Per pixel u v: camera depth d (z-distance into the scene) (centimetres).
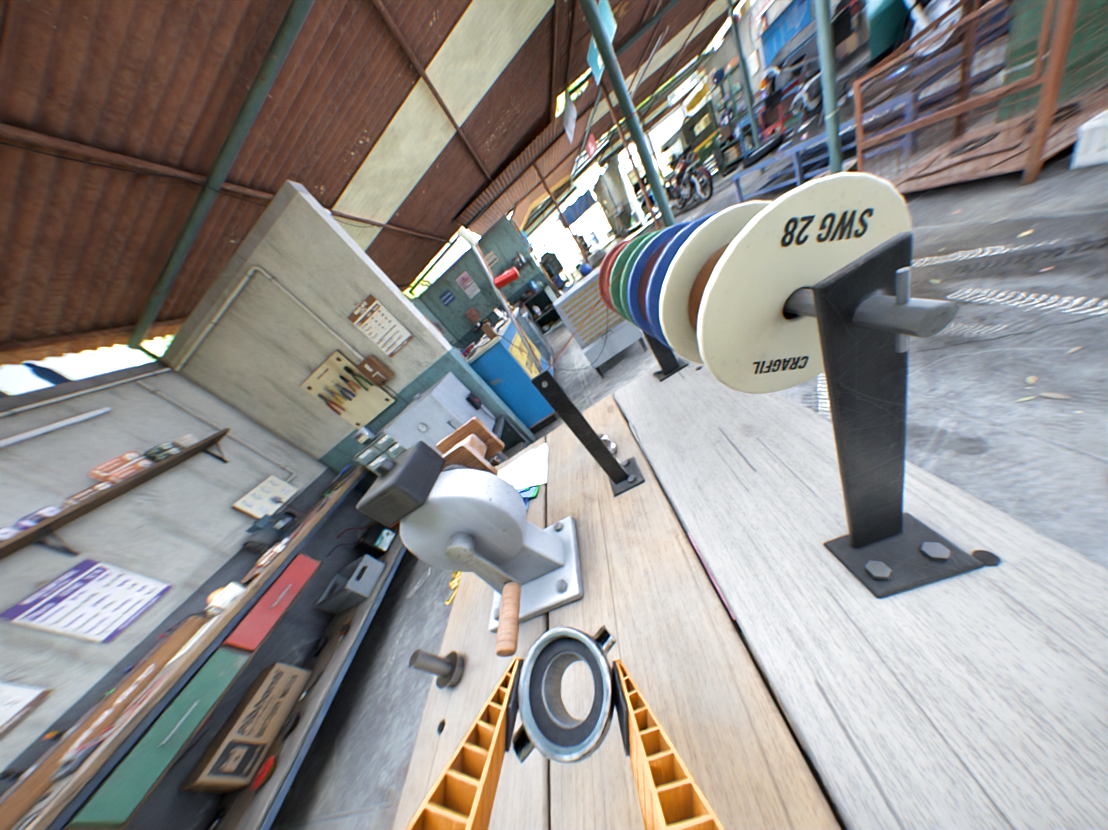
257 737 129.3
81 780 82.4
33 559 120.2
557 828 19.4
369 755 120.5
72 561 127.1
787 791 15.3
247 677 150.5
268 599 134.5
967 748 13.3
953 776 13.0
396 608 189.3
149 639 132.8
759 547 24.1
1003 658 14.3
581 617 29.1
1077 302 84.8
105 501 139.5
